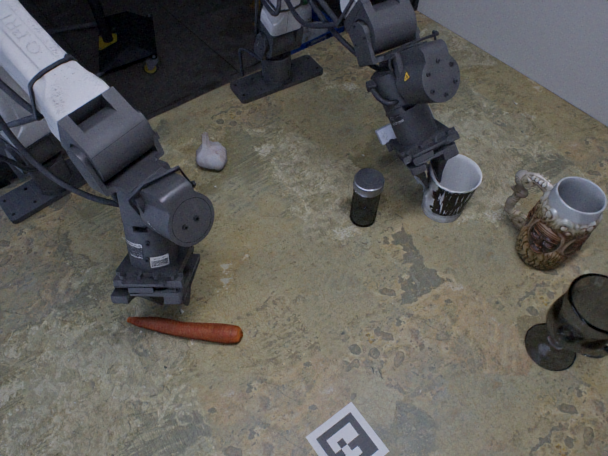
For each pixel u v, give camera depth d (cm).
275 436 58.1
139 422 59.2
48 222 77.9
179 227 45.1
